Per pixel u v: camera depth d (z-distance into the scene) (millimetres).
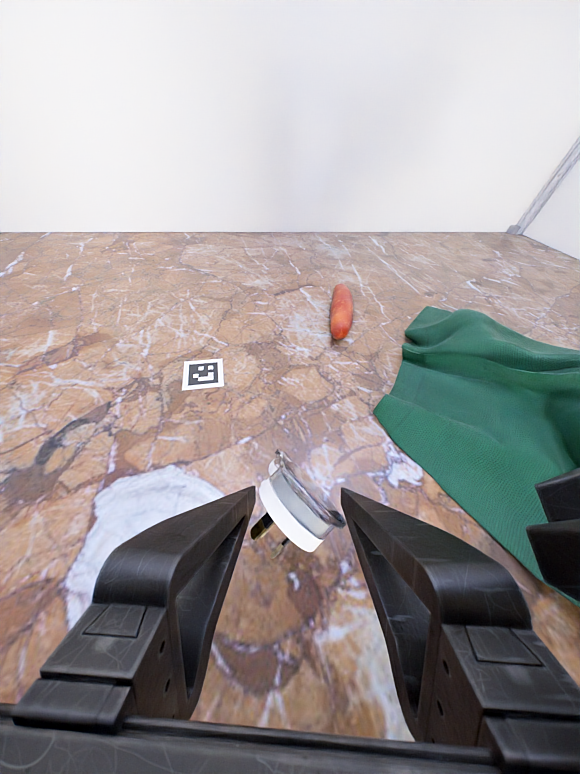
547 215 598
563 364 206
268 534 161
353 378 260
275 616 136
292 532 101
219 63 345
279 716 114
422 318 341
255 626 133
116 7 297
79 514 161
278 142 421
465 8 356
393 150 466
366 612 140
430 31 365
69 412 209
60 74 323
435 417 205
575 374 190
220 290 356
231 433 207
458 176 526
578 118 494
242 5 314
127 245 432
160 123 375
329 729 113
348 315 290
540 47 404
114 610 56
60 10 290
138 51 323
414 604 82
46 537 152
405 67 387
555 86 447
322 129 421
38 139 361
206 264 407
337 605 141
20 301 305
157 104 360
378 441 213
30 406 210
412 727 65
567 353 208
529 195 594
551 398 210
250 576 147
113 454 188
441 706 53
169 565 60
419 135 457
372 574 90
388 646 78
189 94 360
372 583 90
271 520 113
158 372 246
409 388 253
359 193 509
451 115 445
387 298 377
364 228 566
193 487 177
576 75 442
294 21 332
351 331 314
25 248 397
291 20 331
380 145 456
